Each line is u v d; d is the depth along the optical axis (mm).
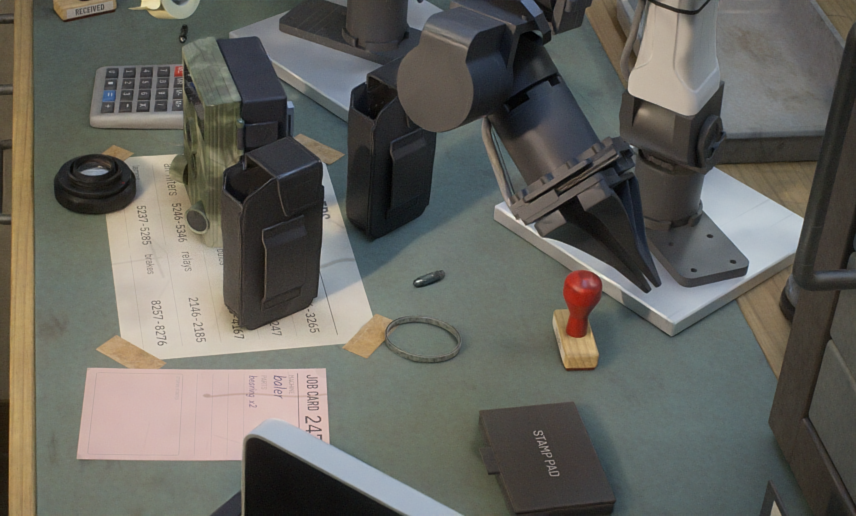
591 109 1759
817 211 1144
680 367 1437
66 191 1552
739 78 1823
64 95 1714
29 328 1420
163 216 1559
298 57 1771
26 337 1410
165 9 1347
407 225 1574
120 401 1354
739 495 1317
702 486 1323
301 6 1838
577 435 1335
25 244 1512
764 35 1903
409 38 1798
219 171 1480
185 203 1577
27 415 1335
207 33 1832
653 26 1415
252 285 1408
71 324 1428
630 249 1170
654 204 1539
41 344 1405
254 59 1503
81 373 1380
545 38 1122
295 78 1744
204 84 1466
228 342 1423
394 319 1463
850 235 1204
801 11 1906
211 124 1452
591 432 1364
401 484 748
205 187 1492
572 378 1416
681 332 1475
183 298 1465
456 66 1085
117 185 1557
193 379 1382
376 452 1329
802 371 1294
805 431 1294
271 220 1384
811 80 1830
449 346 1439
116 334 1422
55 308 1444
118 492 1276
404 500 740
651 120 1477
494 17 1112
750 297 1521
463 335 1452
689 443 1361
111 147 1642
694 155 1487
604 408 1389
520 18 1122
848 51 1076
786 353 1323
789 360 1318
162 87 1706
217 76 1475
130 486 1282
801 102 1792
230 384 1380
